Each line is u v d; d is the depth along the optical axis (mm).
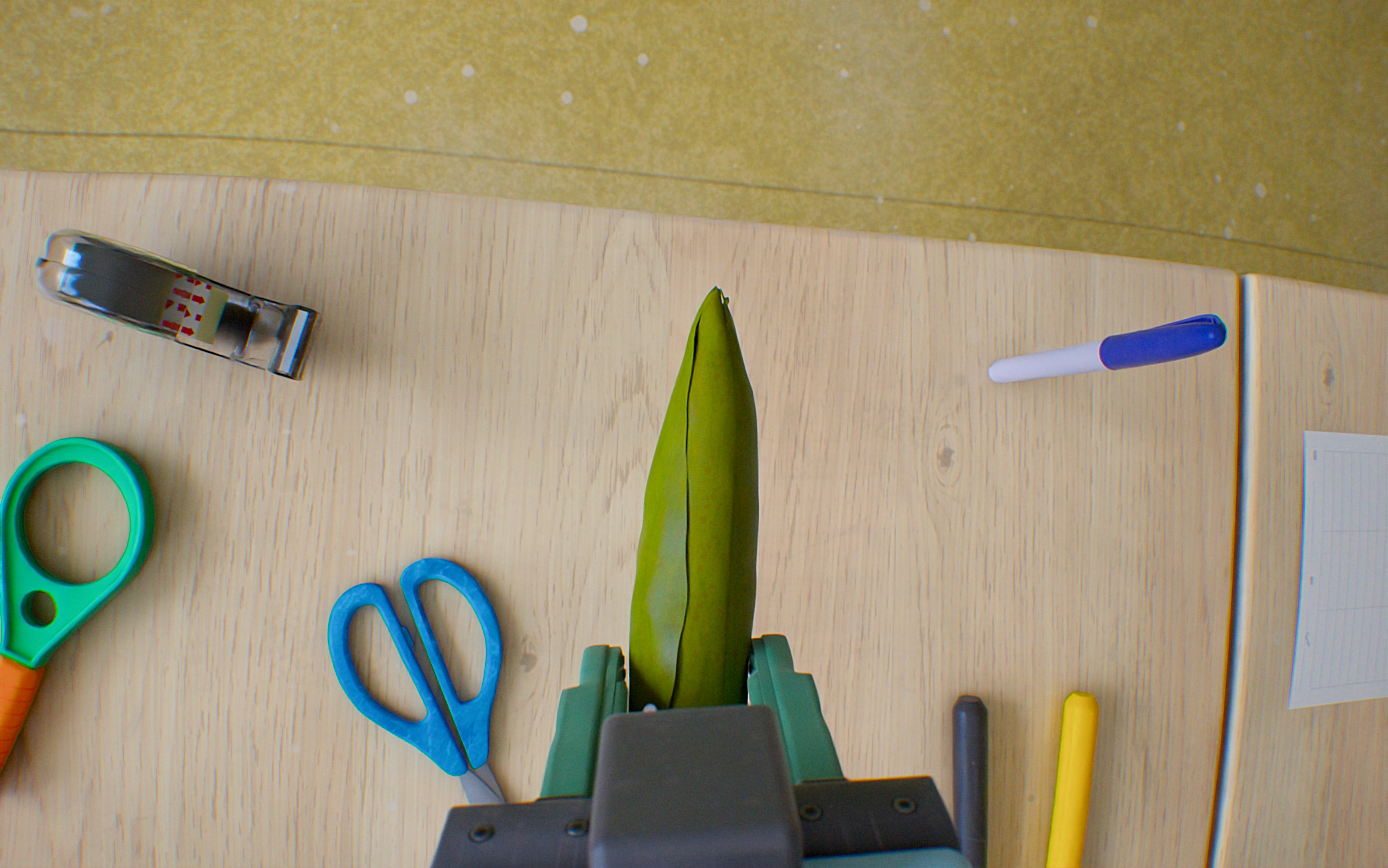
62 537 328
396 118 928
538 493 366
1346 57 1196
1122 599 422
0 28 844
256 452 344
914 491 400
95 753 329
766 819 130
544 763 365
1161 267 428
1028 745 411
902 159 1045
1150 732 425
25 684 312
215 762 339
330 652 345
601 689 223
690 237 380
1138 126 1113
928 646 401
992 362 409
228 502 341
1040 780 412
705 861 127
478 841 158
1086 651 417
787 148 1016
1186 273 431
